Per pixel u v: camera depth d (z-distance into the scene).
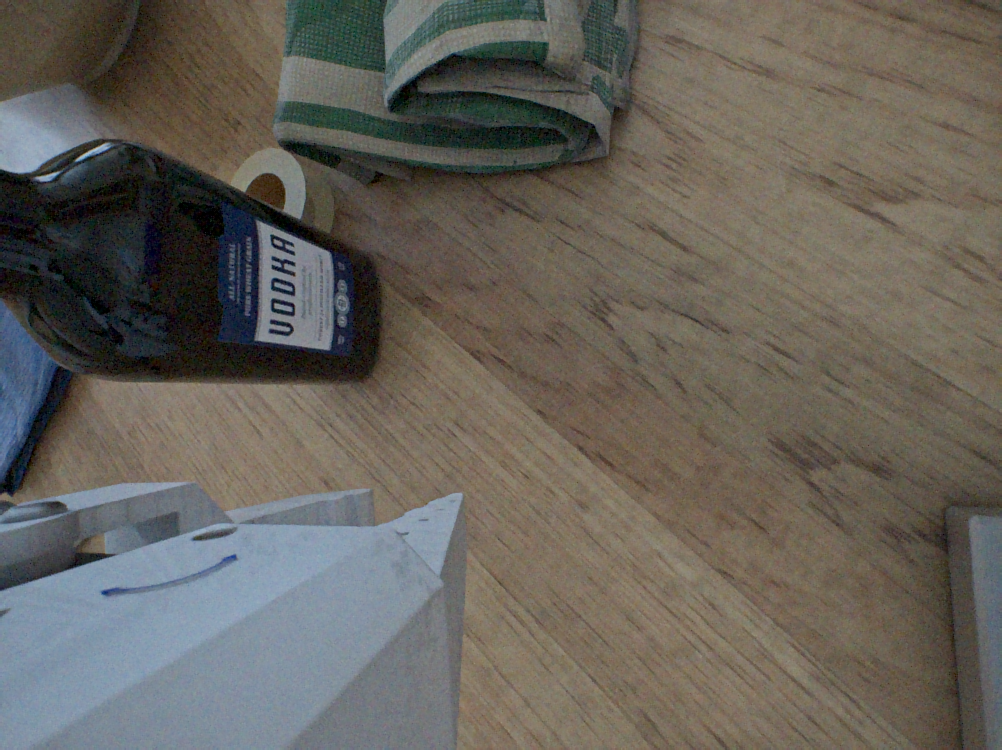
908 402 0.127
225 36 0.233
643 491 0.152
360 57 0.165
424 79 0.141
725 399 0.144
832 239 0.135
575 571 0.159
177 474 0.235
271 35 0.221
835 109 0.136
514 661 0.166
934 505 0.124
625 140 0.158
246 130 0.225
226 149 0.230
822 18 0.138
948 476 0.123
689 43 0.151
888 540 0.128
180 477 0.234
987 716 0.110
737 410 0.142
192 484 0.070
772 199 0.141
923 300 0.127
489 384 0.173
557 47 0.126
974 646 0.113
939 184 0.126
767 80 0.142
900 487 0.127
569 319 0.163
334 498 0.106
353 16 0.164
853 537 0.131
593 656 0.156
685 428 0.148
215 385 0.227
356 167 0.187
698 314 0.147
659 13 0.155
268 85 0.221
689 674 0.145
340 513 0.106
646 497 0.151
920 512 0.125
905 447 0.127
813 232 0.137
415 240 0.187
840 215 0.134
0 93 0.226
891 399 0.128
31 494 0.283
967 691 0.116
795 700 0.134
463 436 0.176
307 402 0.205
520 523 0.167
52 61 0.227
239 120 0.227
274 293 0.135
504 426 0.170
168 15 0.250
